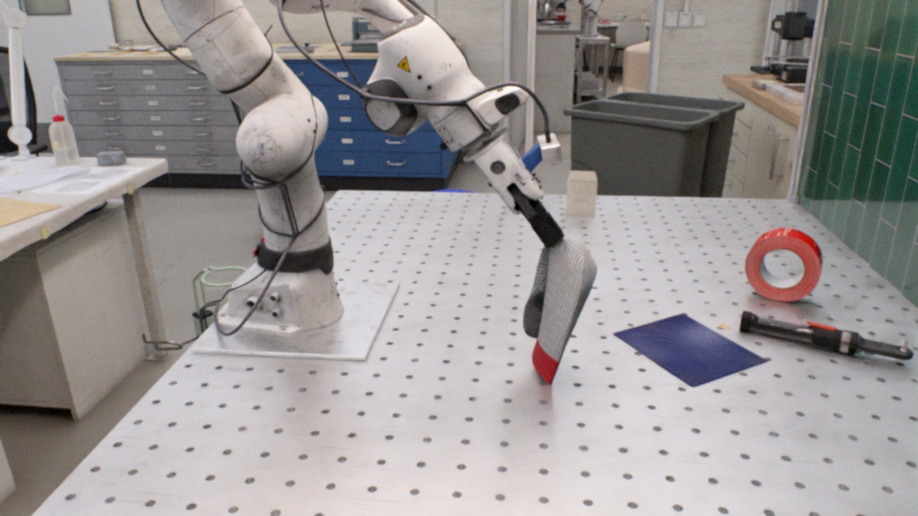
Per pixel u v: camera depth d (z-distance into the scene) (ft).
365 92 3.119
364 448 2.982
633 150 8.022
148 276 8.153
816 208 5.740
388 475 2.817
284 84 3.698
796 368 3.547
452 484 2.762
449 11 16.469
